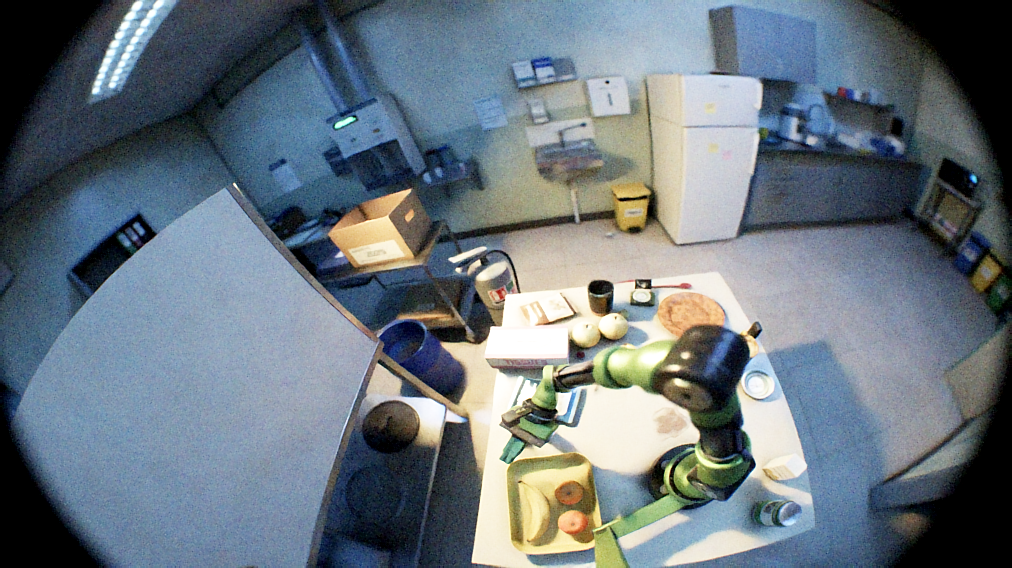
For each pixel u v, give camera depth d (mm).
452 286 1860
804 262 1462
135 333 221
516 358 732
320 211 2720
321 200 2604
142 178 1245
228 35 814
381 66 1559
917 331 629
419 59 1528
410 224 1309
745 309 1399
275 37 1197
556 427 465
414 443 1094
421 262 1268
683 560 273
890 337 755
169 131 1389
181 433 244
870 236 1317
